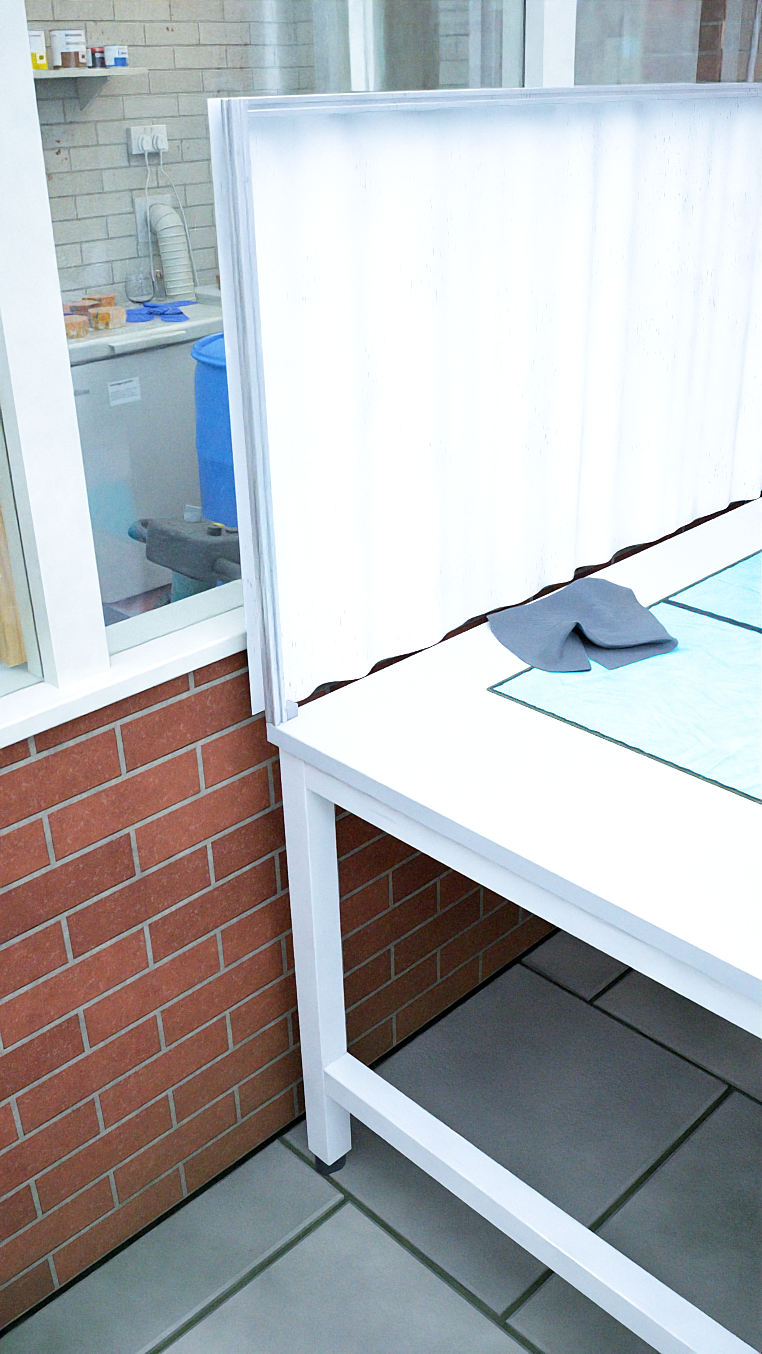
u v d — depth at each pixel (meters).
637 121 1.706
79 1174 1.631
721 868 1.222
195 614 1.573
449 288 1.543
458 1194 1.586
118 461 3.674
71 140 3.875
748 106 1.887
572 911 1.240
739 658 1.653
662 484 2.039
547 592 1.996
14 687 1.395
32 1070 1.514
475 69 3.831
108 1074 1.612
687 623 1.762
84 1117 1.605
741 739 1.454
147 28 3.938
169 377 3.711
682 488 2.100
